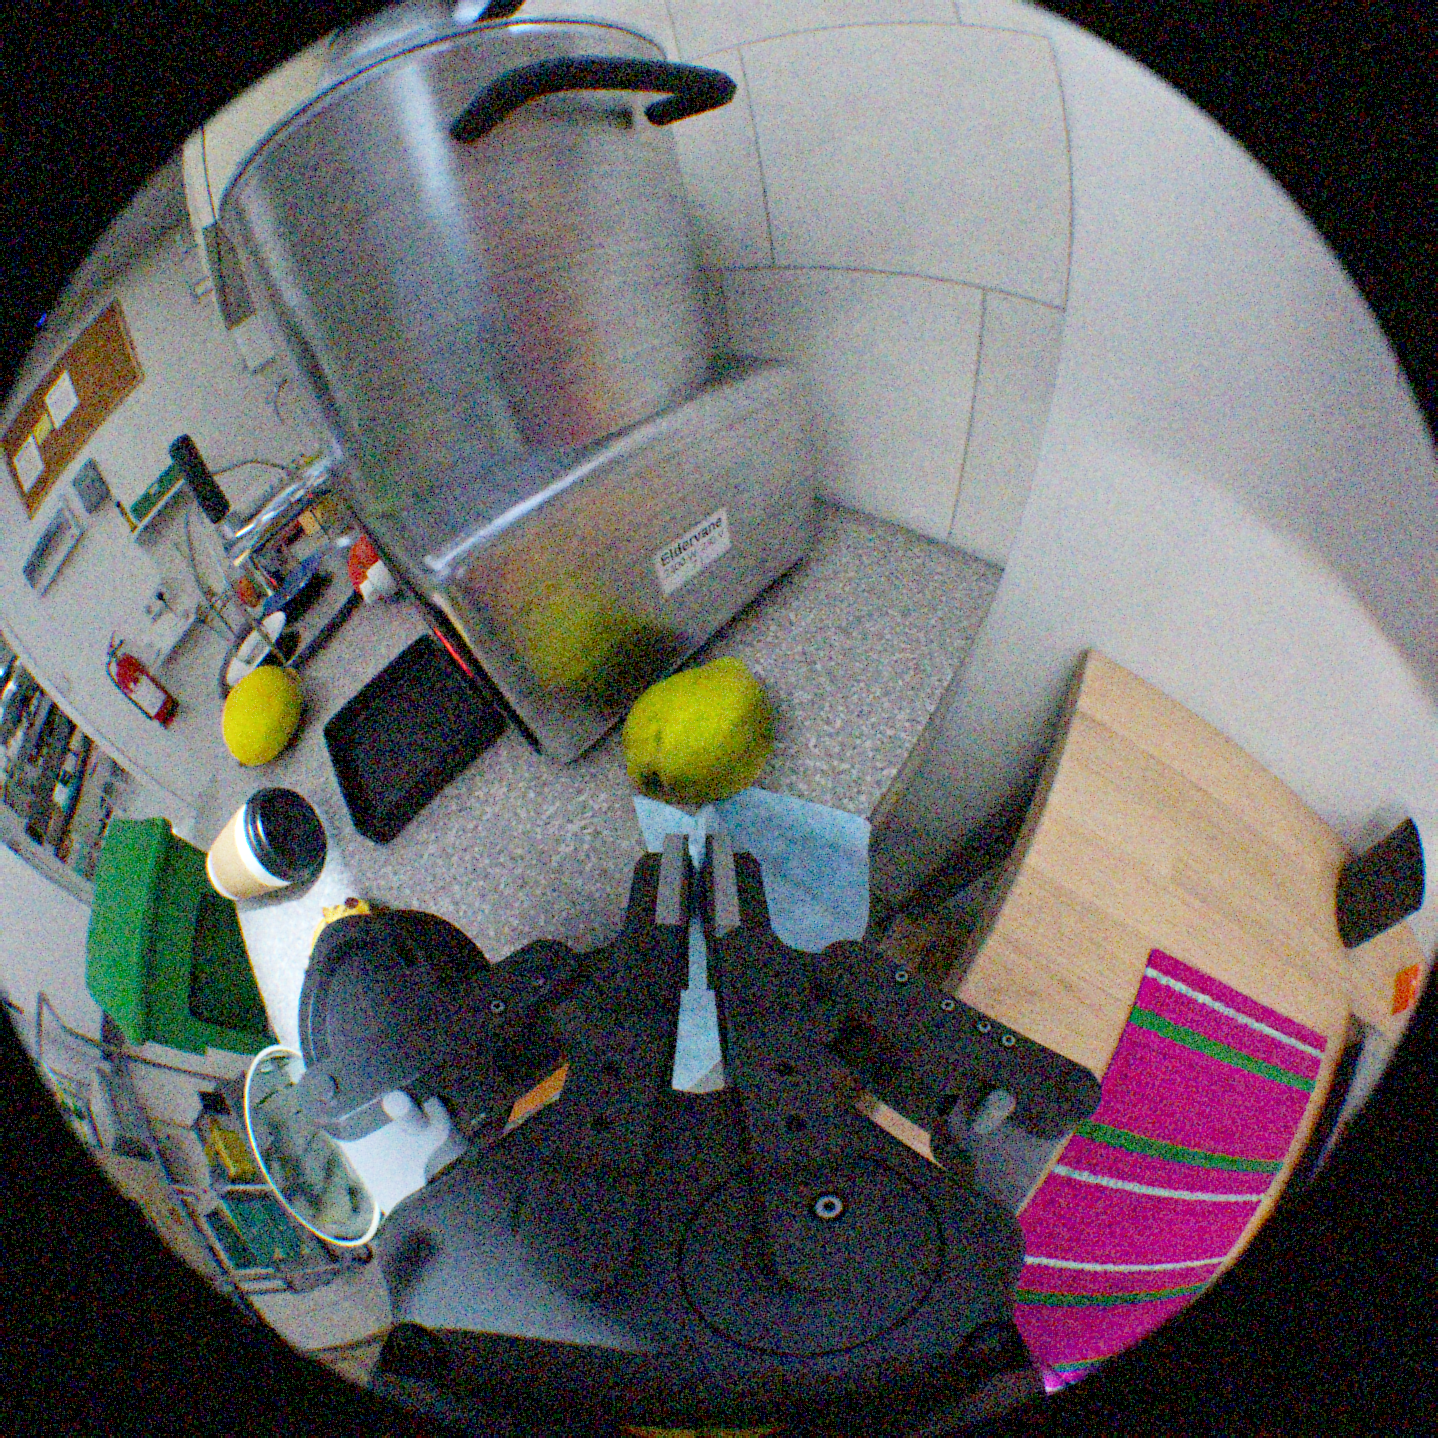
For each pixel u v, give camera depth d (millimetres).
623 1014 61
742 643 295
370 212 63
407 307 99
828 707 258
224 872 185
